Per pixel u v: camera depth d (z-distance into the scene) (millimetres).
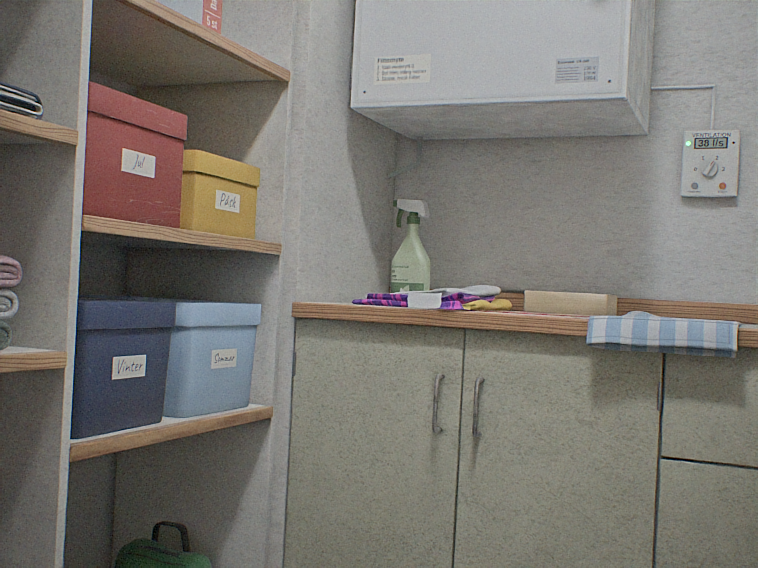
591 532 1610
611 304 1982
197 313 1616
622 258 2105
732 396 1523
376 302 1849
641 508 1577
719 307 2006
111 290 1974
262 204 1865
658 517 1566
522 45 1805
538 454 1650
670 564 1557
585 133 2099
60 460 1283
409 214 2167
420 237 2302
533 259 2187
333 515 1808
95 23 1514
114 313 1400
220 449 1893
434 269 2285
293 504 1844
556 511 1635
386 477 1765
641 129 2018
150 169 1480
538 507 1648
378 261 2251
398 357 1760
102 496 1980
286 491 1855
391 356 1766
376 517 1772
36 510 1298
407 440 1750
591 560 1609
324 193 1951
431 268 2288
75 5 1287
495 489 1680
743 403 1517
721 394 1530
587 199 2139
